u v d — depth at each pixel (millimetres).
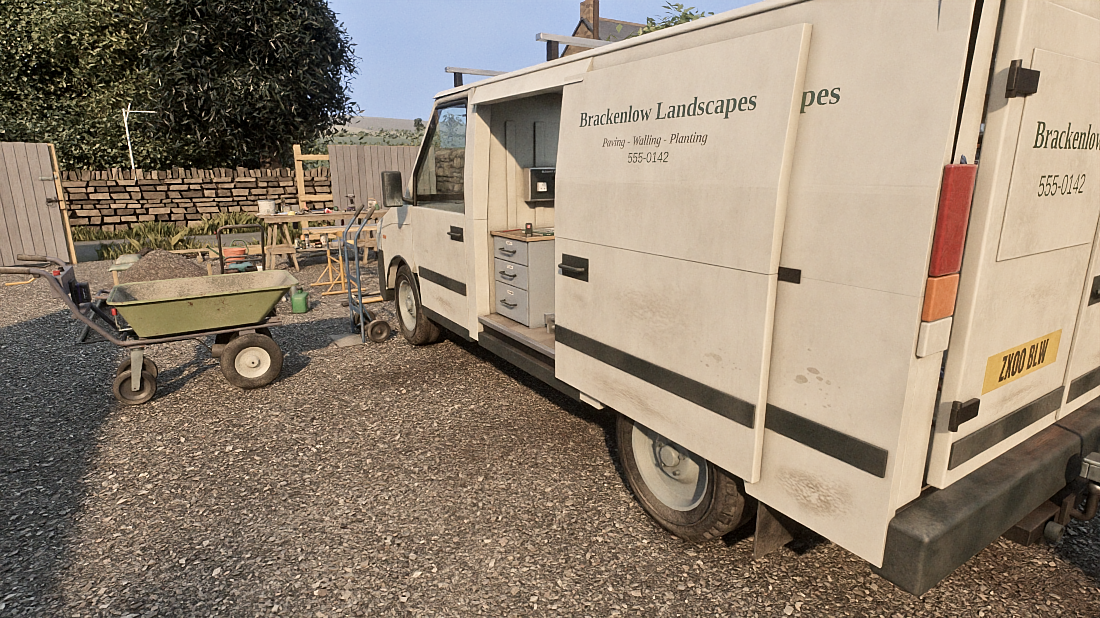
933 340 1423
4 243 8600
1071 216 1664
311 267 8668
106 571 2164
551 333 3206
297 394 3835
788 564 2184
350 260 9302
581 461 2938
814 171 1585
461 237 3615
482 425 3364
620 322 2309
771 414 1792
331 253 9933
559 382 2851
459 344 4895
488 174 3432
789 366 1723
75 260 9123
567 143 2489
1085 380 2038
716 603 1992
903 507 1587
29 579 2125
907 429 1492
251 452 3066
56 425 3392
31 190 8643
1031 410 1801
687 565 2183
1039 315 1700
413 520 2471
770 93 1645
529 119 3531
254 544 2315
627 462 2507
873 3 1438
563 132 2513
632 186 2146
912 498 1591
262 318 3929
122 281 7214
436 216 3923
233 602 2008
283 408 3598
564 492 2668
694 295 1950
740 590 2050
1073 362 1915
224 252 8576
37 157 8606
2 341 5063
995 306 1518
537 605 1988
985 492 1662
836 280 1563
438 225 3914
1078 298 1853
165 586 2087
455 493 2668
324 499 2628
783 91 1610
